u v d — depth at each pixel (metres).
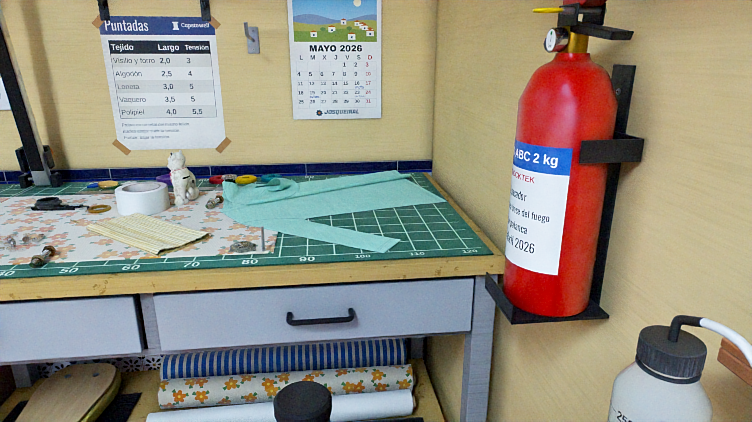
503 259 0.908
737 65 0.427
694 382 0.332
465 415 1.036
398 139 1.539
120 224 1.047
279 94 1.456
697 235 0.478
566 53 0.553
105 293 0.838
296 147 1.509
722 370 0.455
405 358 1.585
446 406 1.500
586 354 0.688
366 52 1.443
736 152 0.431
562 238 0.578
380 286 0.908
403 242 0.976
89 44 1.359
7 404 1.471
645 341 0.341
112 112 1.418
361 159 1.544
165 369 1.492
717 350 0.460
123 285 0.838
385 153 1.547
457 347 1.351
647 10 0.538
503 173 0.969
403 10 1.426
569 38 0.551
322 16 1.400
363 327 0.930
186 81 1.415
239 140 1.483
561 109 0.537
